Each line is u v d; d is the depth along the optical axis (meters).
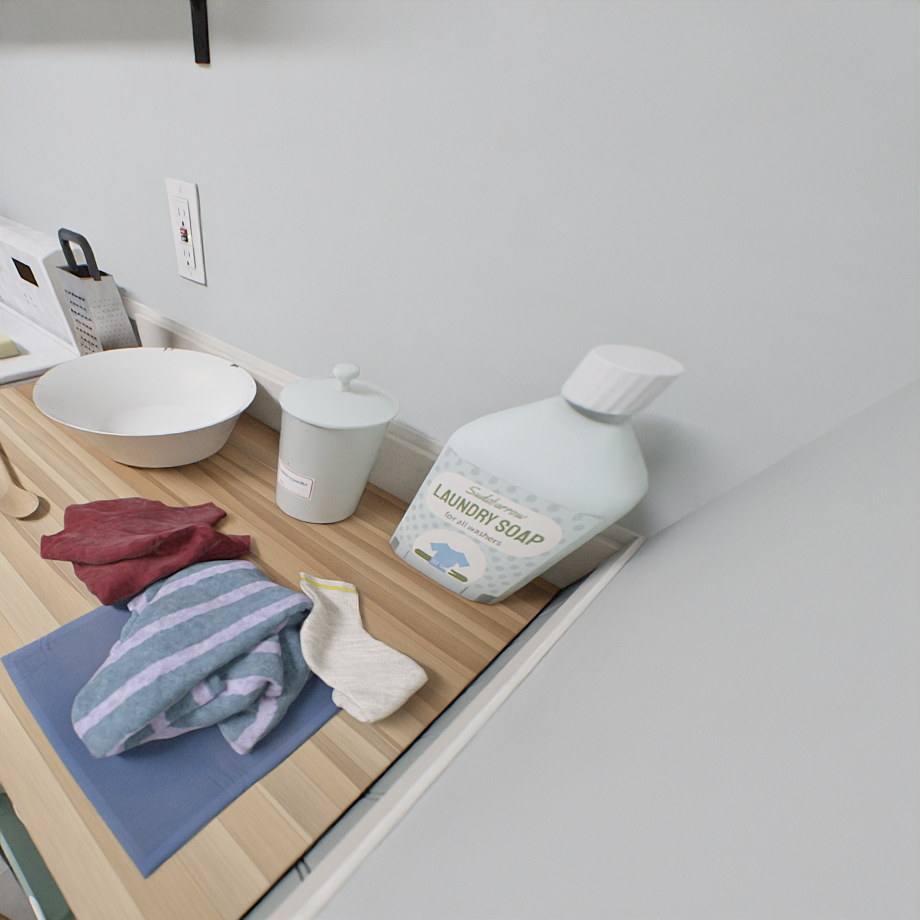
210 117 0.410
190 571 0.393
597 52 0.227
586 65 0.233
